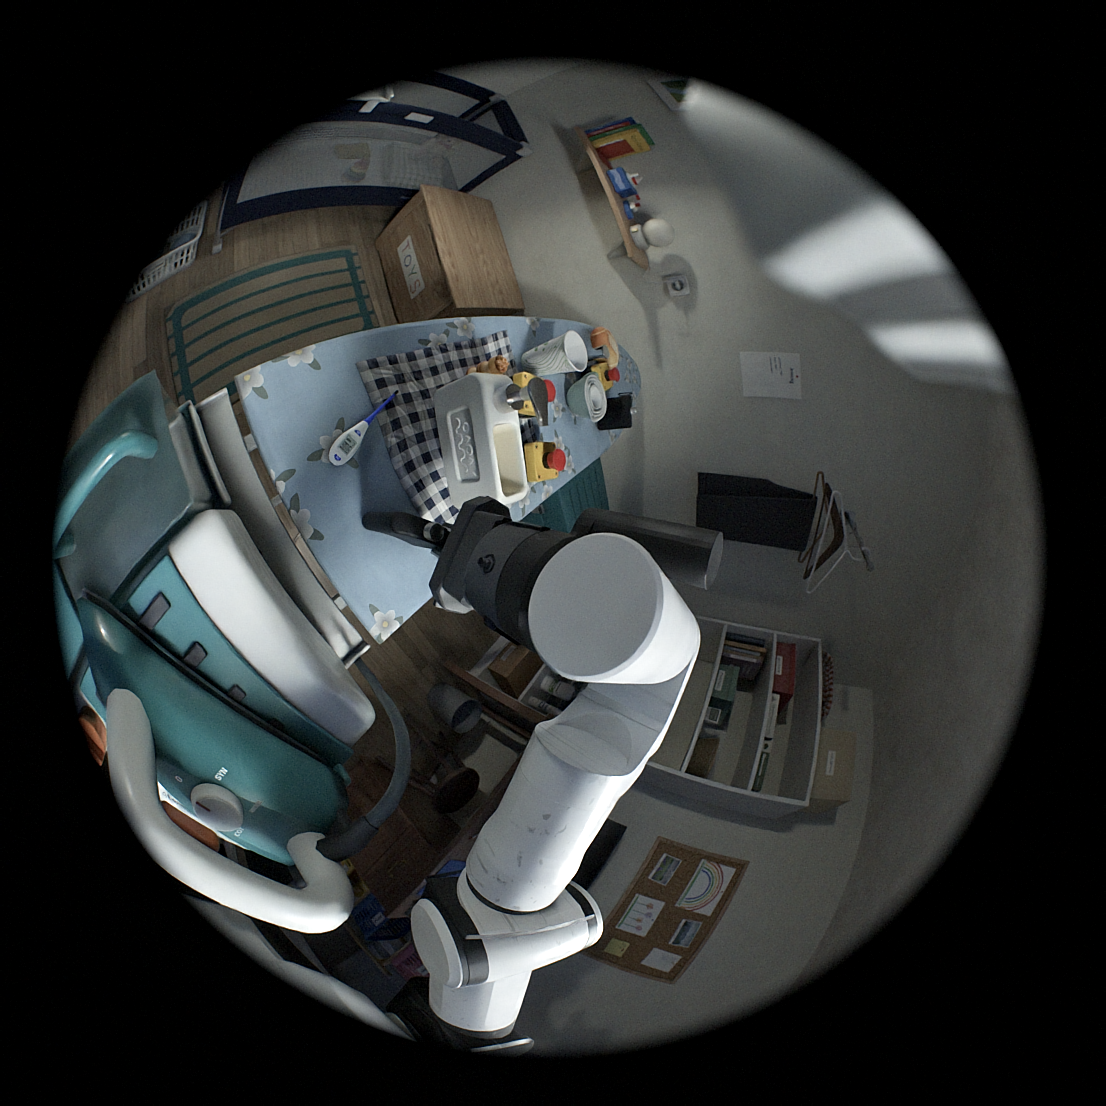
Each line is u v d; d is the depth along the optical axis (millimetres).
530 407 449
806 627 1158
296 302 558
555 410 591
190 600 87
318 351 214
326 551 278
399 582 366
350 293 722
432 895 98
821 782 617
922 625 628
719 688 1179
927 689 457
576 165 442
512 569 180
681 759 1251
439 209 530
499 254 821
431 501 390
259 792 78
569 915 103
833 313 427
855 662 1022
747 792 730
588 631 113
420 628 1369
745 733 1205
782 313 553
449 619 1518
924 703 445
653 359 936
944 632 435
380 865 593
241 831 53
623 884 776
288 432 216
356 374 262
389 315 911
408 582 378
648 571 107
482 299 838
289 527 810
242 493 200
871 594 832
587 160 383
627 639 102
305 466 241
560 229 710
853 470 688
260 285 391
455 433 358
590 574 123
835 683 1170
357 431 273
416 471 362
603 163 360
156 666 50
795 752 905
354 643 340
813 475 815
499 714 1714
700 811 980
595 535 129
